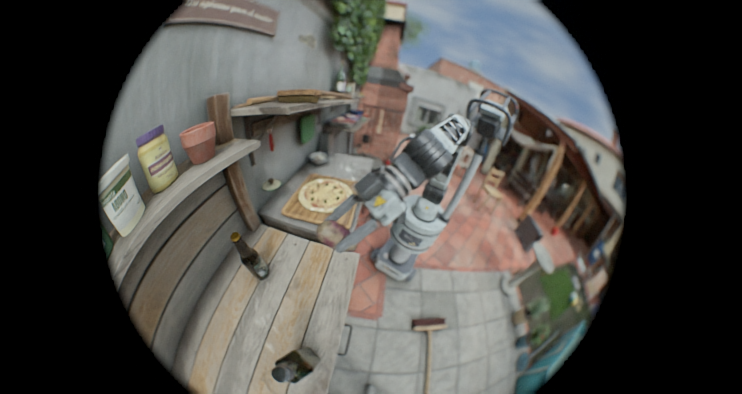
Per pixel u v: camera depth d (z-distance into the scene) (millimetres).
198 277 272
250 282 393
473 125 413
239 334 233
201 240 309
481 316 929
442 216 877
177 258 199
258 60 359
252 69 359
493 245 1770
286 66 532
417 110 5904
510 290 1066
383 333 885
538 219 2657
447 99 5355
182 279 200
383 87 2169
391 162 254
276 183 661
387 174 242
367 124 2610
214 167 231
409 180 238
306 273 482
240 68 305
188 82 148
